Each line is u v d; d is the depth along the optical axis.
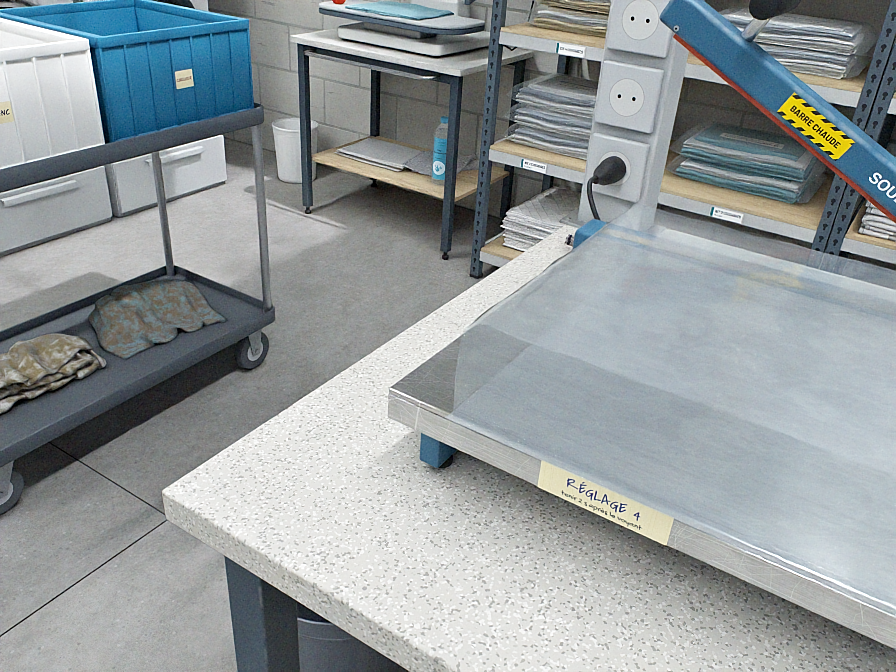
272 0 3.865
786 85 0.764
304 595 0.574
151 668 1.501
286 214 3.514
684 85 2.954
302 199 3.507
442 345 0.858
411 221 3.537
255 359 2.405
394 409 0.635
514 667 0.511
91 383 2.003
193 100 1.891
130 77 1.722
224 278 2.932
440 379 0.644
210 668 1.510
